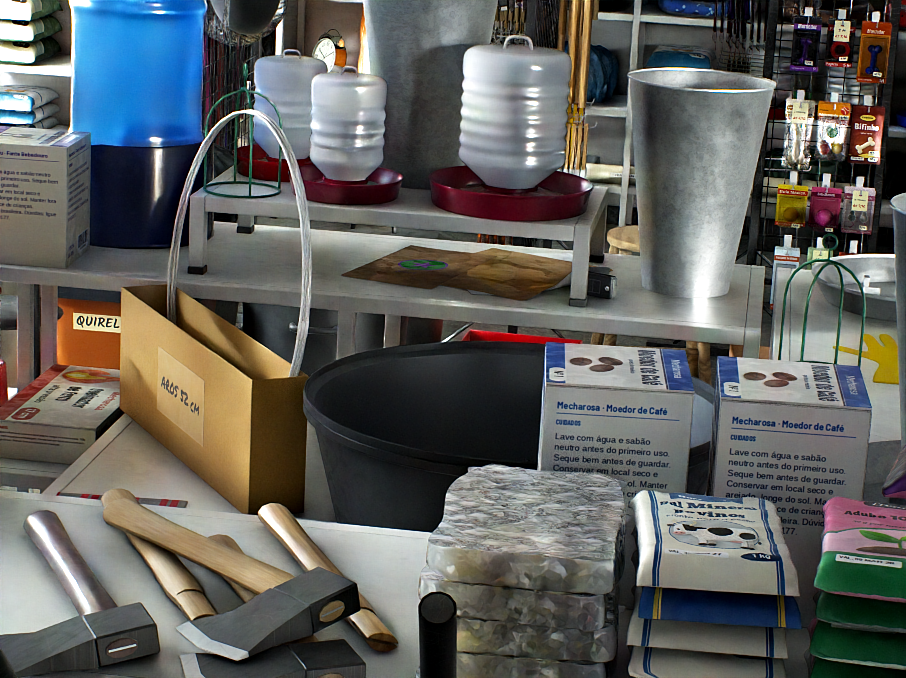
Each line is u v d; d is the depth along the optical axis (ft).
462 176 12.452
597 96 28.015
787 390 7.508
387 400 10.595
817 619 6.596
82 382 13.263
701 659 6.562
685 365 7.751
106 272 12.008
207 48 23.834
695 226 11.982
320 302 11.800
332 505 10.542
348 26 29.404
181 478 10.810
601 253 12.839
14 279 12.021
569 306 11.805
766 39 22.309
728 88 12.413
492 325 23.984
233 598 7.562
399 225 11.840
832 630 6.506
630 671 6.556
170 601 7.507
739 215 12.083
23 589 7.543
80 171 12.194
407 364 10.672
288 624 6.959
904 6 27.109
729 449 7.436
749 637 6.534
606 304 11.890
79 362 18.218
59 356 18.254
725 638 6.537
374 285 12.037
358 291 11.886
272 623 6.962
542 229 11.732
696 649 6.529
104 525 8.190
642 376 7.584
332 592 7.067
